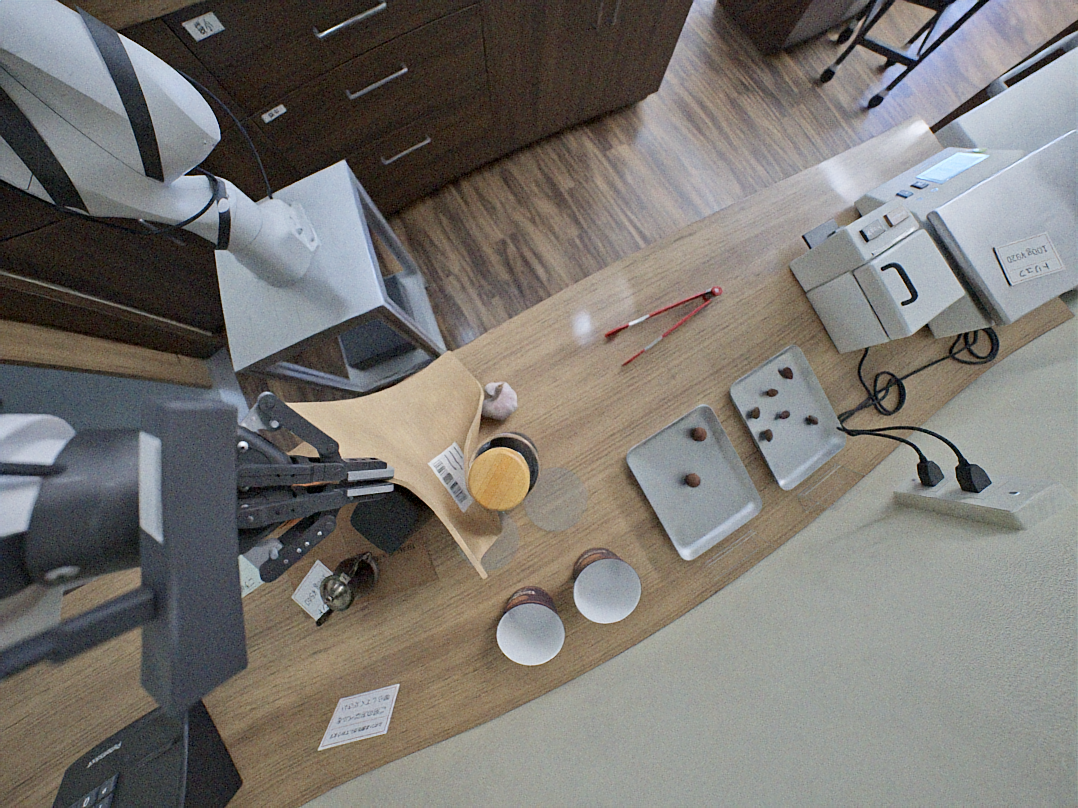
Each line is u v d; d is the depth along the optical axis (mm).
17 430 101
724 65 1500
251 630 447
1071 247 408
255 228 507
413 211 1392
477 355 488
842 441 473
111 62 278
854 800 191
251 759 429
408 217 1390
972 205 411
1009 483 299
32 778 424
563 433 482
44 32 259
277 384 1323
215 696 436
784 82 1502
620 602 423
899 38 1544
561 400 486
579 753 330
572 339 493
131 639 440
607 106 1338
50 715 430
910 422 494
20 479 98
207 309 1143
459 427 409
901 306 377
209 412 100
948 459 398
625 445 482
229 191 442
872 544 366
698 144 1449
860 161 534
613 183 1420
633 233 1402
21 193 312
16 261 686
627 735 325
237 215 463
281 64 635
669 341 495
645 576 468
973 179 443
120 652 438
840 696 243
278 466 175
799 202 521
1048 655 208
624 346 493
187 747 396
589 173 1422
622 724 342
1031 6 1563
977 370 505
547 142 1432
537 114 1211
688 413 472
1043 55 578
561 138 1435
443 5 696
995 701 199
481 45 841
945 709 205
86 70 272
